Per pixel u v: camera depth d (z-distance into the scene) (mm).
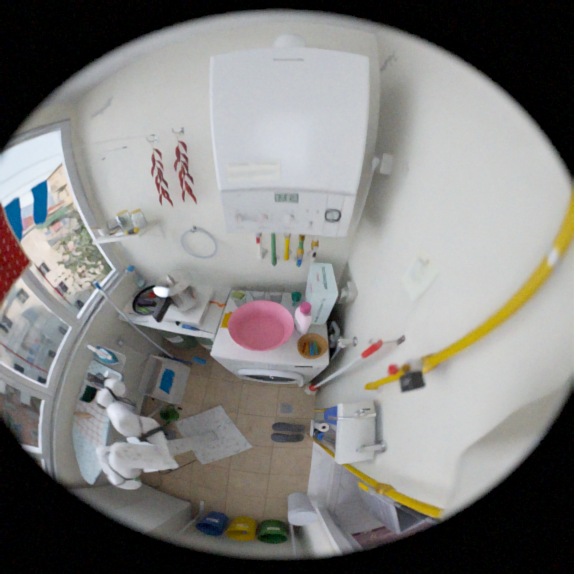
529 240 67
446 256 264
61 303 548
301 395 1349
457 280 234
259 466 808
